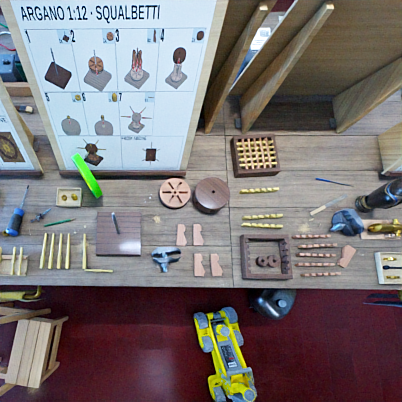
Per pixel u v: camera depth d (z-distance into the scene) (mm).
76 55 350
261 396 1214
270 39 402
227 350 1127
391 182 476
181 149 493
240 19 362
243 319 1280
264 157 546
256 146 551
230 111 592
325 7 325
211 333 1152
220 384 1142
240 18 360
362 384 1215
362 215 541
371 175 557
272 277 499
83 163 431
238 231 540
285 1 1633
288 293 1149
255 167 552
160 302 1303
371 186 552
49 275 530
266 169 540
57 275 530
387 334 1254
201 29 322
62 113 429
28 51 347
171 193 539
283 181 558
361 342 1250
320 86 546
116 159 519
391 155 541
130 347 1266
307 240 533
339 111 569
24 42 338
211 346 1139
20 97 610
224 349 1130
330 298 1291
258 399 1212
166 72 368
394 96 591
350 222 522
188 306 1297
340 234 534
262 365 1239
